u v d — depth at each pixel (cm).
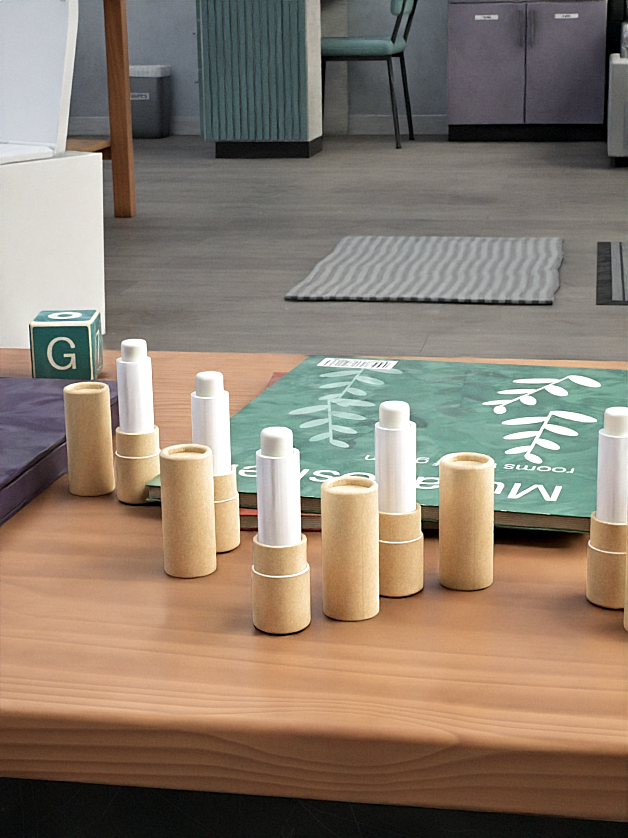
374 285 368.4
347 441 78.5
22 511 73.8
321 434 79.8
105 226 475.3
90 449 75.2
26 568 66.5
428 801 51.6
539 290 356.7
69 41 301.3
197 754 52.6
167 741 52.7
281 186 564.8
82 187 309.9
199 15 651.8
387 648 57.7
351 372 92.7
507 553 67.1
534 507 68.0
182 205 519.2
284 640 58.6
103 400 75.0
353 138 743.3
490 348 304.2
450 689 54.2
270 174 602.8
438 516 68.7
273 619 58.8
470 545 62.5
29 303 305.4
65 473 79.6
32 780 58.0
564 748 50.3
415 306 346.0
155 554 67.8
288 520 58.1
